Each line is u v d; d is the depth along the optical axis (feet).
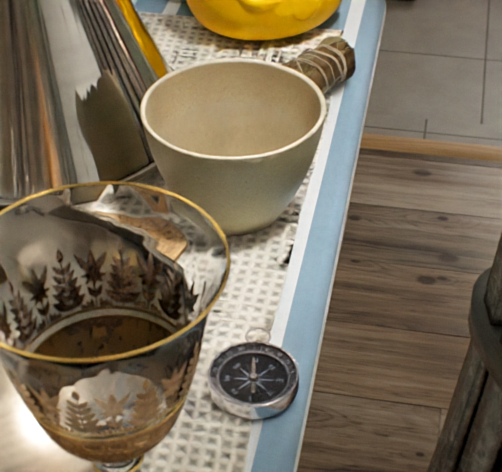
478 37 8.373
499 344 2.844
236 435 1.703
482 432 3.003
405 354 5.827
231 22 2.533
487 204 6.804
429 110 7.610
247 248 2.045
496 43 8.303
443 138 7.351
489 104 7.663
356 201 6.836
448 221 6.679
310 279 1.985
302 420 1.762
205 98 2.136
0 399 1.648
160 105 2.066
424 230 6.614
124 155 2.165
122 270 1.330
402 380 5.685
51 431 1.226
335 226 2.112
